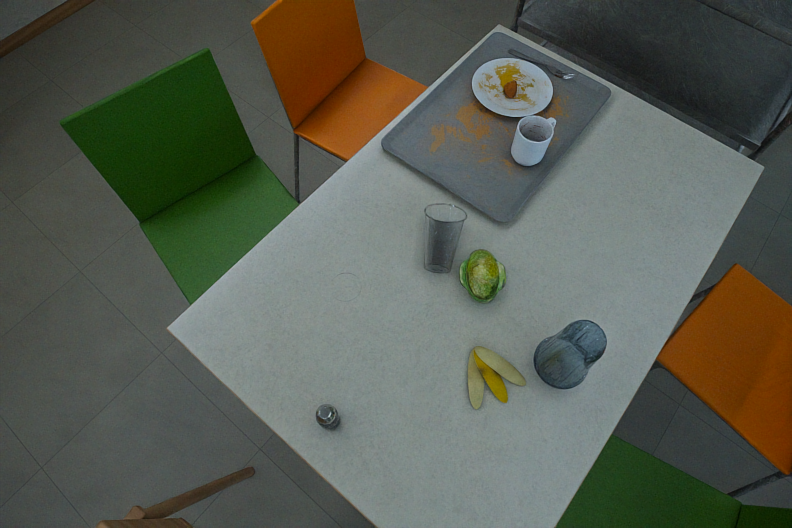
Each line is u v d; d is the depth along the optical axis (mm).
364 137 1575
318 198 1136
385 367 961
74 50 2409
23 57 2388
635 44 1618
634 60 1584
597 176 1173
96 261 1882
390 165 1180
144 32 2469
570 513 1095
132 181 1322
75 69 2349
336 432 905
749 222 1992
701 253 1081
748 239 1956
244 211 1445
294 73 1473
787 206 2031
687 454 1587
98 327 1762
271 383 944
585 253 1078
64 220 1963
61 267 1868
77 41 2439
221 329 992
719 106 1498
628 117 1259
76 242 1918
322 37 1507
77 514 1488
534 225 1109
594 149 1210
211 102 1325
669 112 1911
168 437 1596
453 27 2501
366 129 1590
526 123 1140
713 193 1155
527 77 1300
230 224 1425
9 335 1744
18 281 1840
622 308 1021
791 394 1218
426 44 2441
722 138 1856
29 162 2094
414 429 909
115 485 1528
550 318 1009
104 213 1980
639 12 1694
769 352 1267
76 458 1561
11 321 1768
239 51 2408
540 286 1042
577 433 908
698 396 1224
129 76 2328
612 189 1156
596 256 1075
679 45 1621
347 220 1110
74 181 2050
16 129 2177
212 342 979
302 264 1059
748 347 1273
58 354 1715
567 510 1098
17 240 1920
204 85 1282
